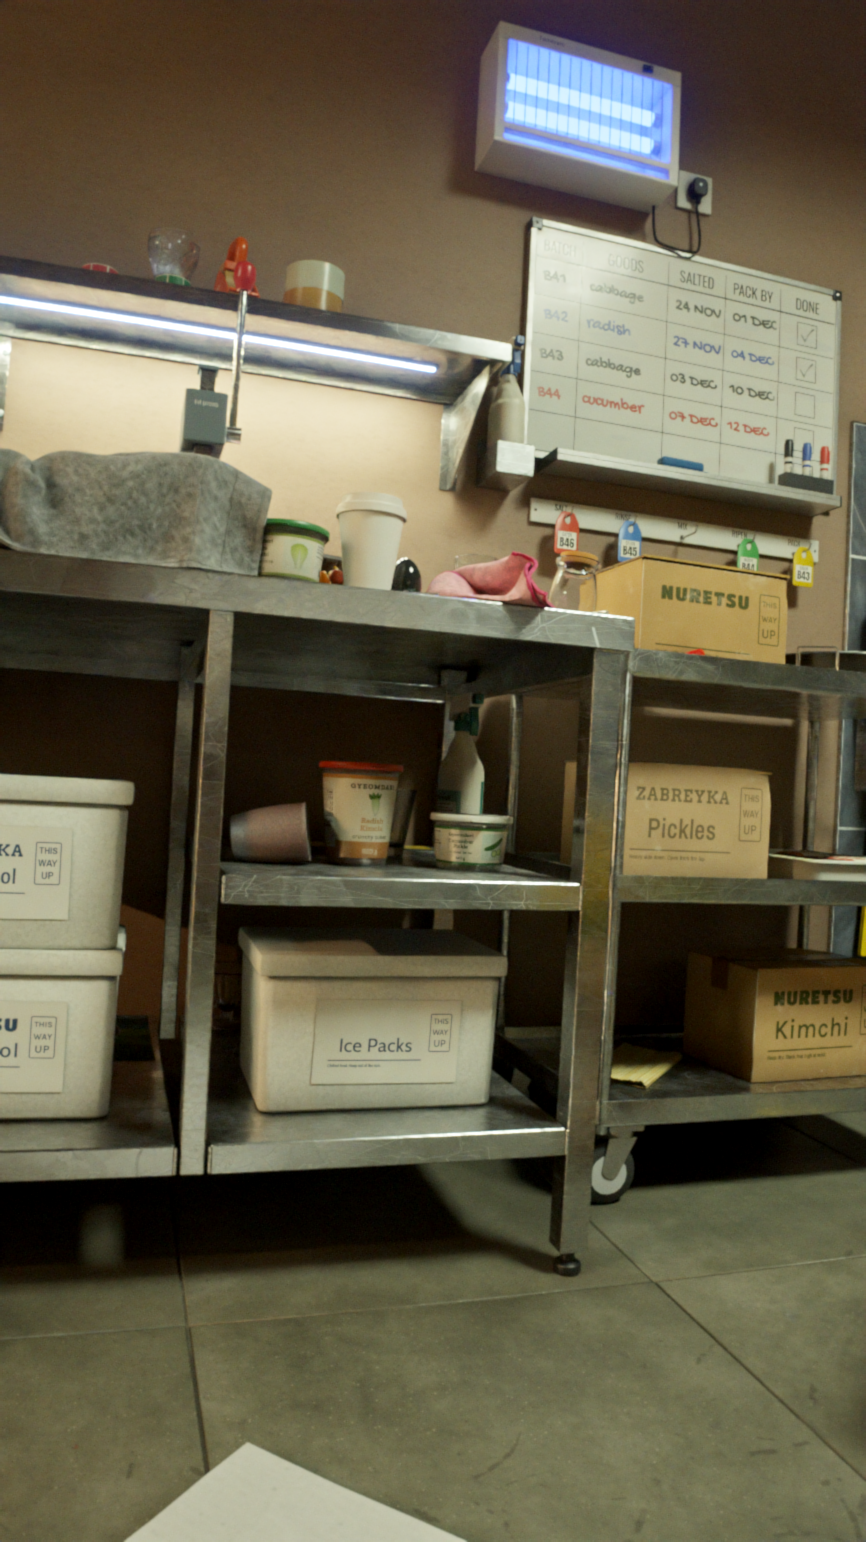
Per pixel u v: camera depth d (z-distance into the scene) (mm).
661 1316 1240
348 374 1959
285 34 1925
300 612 1216
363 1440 968
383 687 1922
